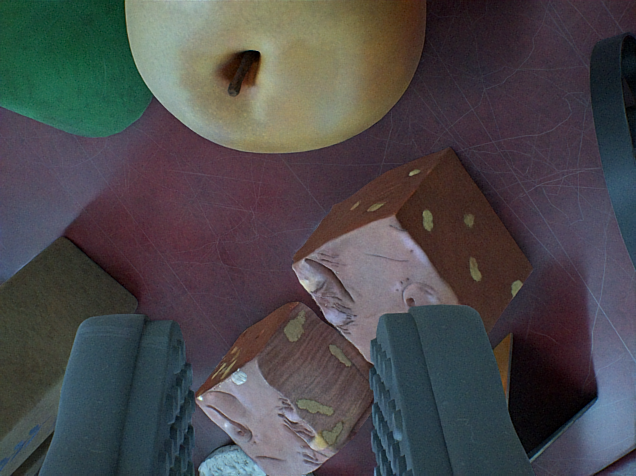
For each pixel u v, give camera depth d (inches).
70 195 16.23
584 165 11.44
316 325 14.83
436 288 11.45
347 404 14.39
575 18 10.52
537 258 12.47
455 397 3.48
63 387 3.60
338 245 11.73
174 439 3.63
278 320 14.71
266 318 15.37
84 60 13.08
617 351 12.63
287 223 14.20
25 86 12.89
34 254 17.65
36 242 17.42
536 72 11.10
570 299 12.56
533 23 10.79
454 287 11.50
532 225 12.24
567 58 10.82
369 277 11.86
